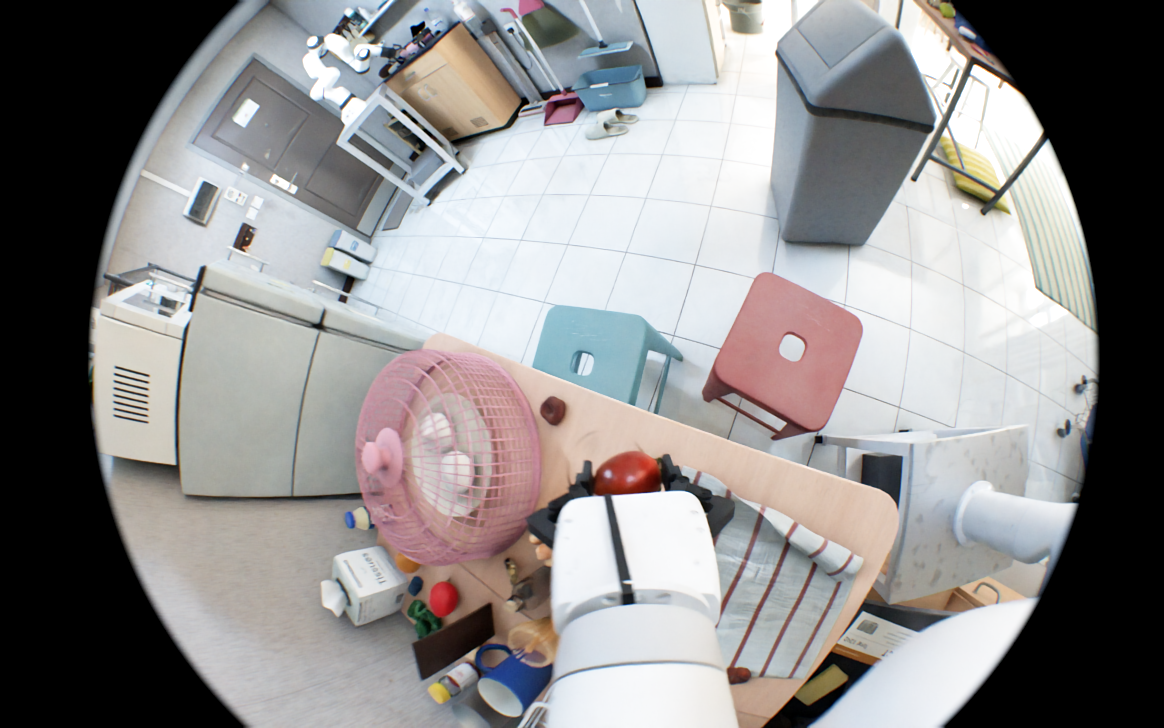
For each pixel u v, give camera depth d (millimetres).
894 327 770
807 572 240
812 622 218
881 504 224
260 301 417
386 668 300
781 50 455
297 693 137
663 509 183
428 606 424
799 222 847
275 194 1377
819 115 437
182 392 260
